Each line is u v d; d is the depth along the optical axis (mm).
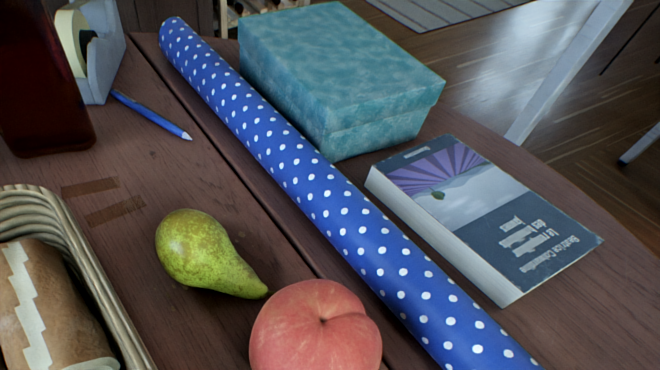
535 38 2041
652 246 1283
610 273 297
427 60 1922
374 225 260
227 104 354
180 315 272
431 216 294
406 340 262
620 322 273
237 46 480
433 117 405
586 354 259
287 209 328
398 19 2151
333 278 289
